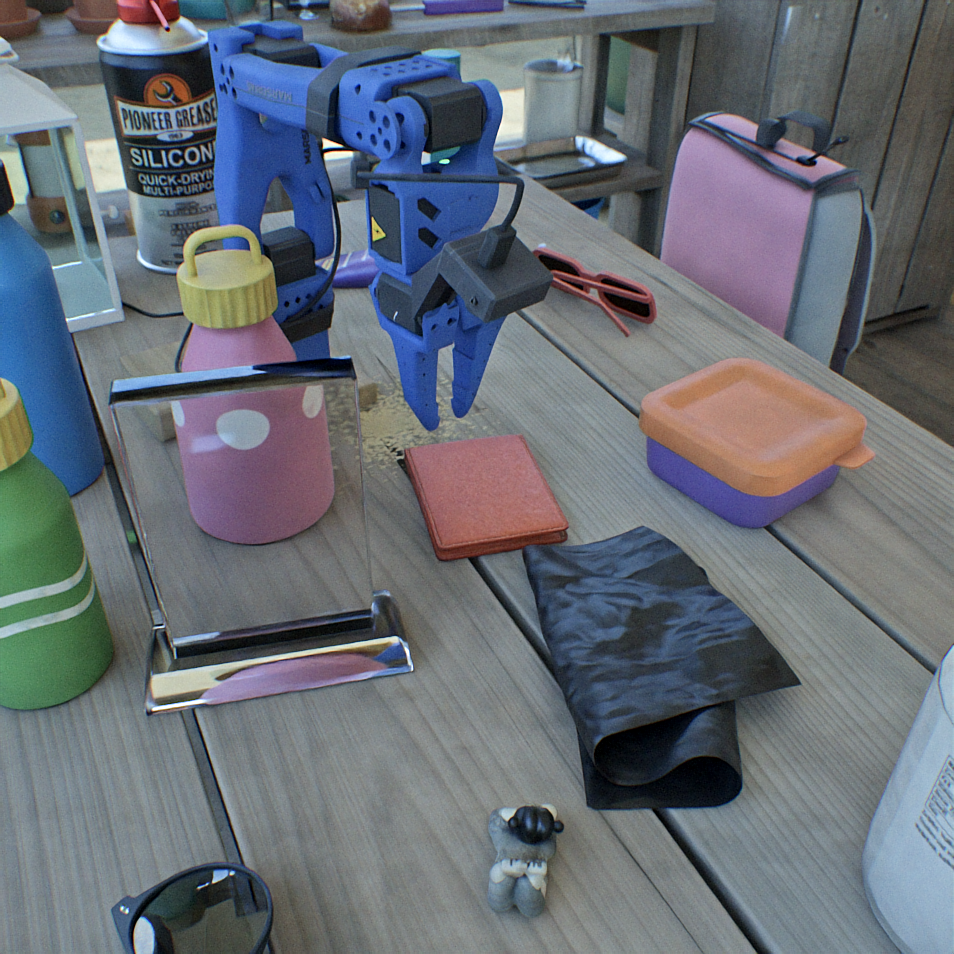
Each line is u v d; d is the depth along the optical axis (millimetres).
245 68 486
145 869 411
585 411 712
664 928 393
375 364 765
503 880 385
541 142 1961
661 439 614
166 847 420
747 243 1025
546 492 611
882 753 464
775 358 780
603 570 558
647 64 2127
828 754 464
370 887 406
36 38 1461
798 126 1886
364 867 413
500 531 578
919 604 549
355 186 439
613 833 428
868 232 1048
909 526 606
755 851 421
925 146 2074
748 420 614
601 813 436
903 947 377
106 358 769
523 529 580
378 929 391
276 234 600
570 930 392
